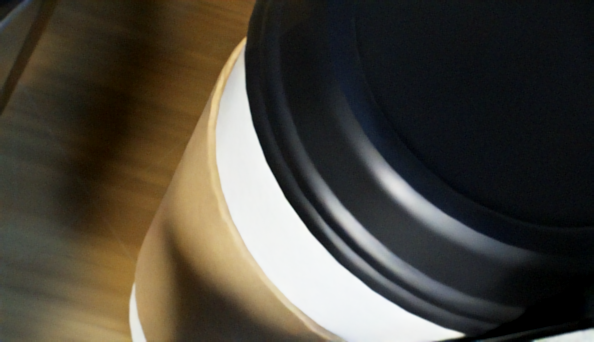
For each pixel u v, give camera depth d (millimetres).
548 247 161
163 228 217
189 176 200
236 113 180
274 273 183
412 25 172
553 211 166
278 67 169
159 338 228
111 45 279
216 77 286
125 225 262
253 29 175
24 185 257
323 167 163
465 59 173
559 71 178
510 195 165
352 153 160
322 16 166
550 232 162
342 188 162
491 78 173
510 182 166
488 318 167
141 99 276
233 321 199
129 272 258
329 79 162
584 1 185
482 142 168
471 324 167
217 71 287
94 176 264
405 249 162
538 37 179
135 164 269
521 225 161
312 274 175
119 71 277
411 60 170
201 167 193
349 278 170
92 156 266
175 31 287
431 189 159
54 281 251
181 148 275
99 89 273
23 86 267
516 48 177
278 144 167
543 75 176
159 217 223
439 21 174
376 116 161
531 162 169
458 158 165
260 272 184
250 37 174
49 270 252
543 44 179
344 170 161
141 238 262
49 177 260
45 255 253
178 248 207
